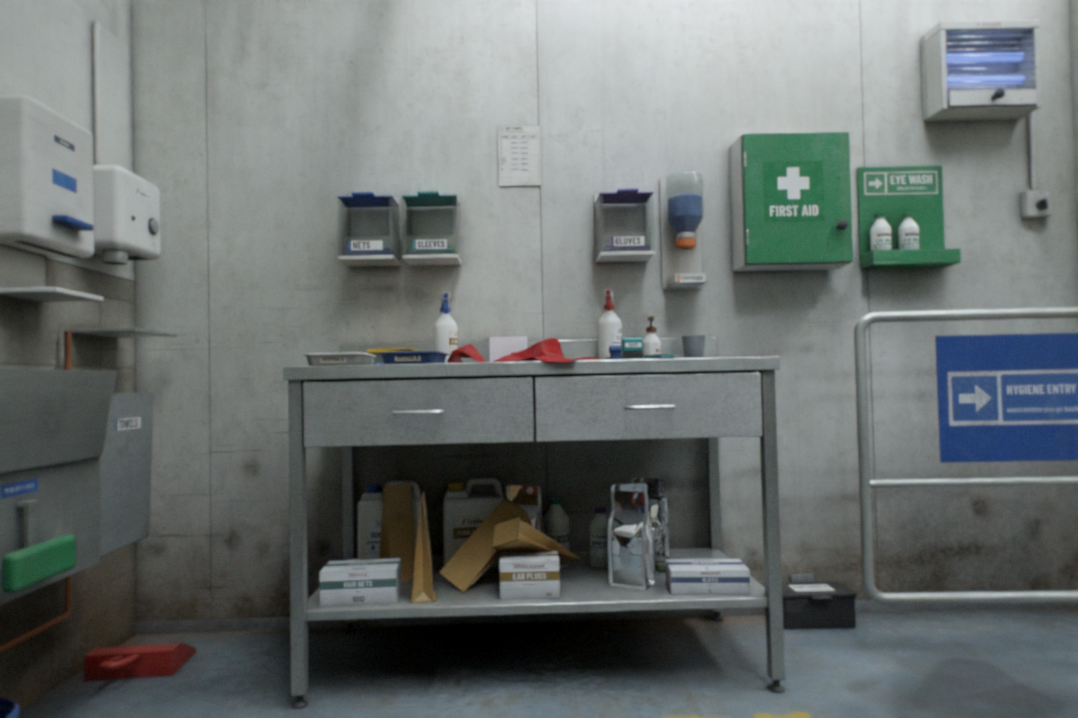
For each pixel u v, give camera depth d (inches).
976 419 84.30
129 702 74.88
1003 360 84.45
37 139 70.26
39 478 55.88
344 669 82.03
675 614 97.29
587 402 73.69
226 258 97.21
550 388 73.63
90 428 60.78
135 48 97.67
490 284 98.03
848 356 99.03
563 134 98.85
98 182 83.18
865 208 99.09
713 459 95.98
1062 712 68.57
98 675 80.70
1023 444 84.16
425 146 98.32
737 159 95.67
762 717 68.34
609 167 98.89
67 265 82.60
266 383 96.89
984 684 74.89
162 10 97.90
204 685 78.62
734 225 97.50
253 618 95.85
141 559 95.83
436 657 84.97
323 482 96.72
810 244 93.24
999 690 73.44
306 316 97.27
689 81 99.51
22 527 53.92
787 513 98.21
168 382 96.56
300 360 97.09
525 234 98.34
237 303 97.08
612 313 93.68
